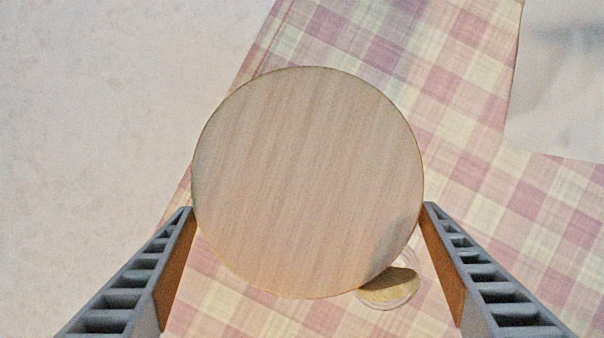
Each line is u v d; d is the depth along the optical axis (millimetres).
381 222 153
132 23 270
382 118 155
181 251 143
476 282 125
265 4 272
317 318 264
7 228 265
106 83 269
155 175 267
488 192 268
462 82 270
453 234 139
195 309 263
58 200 266
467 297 116
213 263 264
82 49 269
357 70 270
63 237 265
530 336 100
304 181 153
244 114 154
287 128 154
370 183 154
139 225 266
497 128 270
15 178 266
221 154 153
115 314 109
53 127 267
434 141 269
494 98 270
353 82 155
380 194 154
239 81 269
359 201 153
